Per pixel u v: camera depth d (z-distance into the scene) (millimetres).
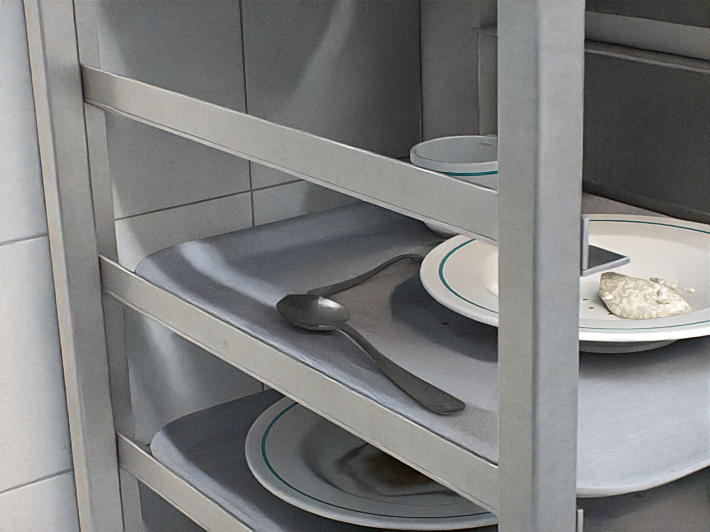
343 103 1217
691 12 1145
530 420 584
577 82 548
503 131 558
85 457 996
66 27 908
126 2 1076
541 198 552
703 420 742
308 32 1179
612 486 646
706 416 746
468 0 1270
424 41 1252
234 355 836
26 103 1049
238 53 1144
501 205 569
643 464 697
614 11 1213
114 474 1011
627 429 735
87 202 946
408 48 1244
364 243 1043
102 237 983
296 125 1194
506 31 545
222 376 1213
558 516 604
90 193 946
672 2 1159
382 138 1251
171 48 1108
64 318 971
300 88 1187
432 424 747
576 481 652
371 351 827
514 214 564
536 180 550
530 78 539
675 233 932
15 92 1042
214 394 1212
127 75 1091
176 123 832
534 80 538
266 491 961
